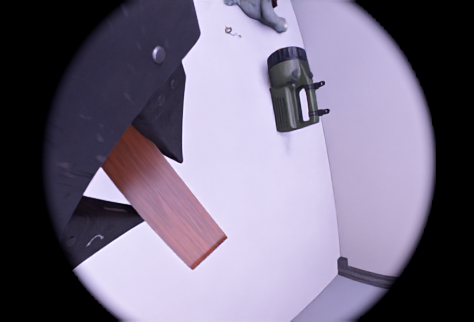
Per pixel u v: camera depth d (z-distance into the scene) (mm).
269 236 516
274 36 626
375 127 570
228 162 462
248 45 544
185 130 405
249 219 482
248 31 552
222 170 449
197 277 385
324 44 663
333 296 605
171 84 82
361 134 615
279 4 678
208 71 454
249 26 557
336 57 636
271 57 504
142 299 315
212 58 464
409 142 487
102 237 81
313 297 616
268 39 604
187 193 129
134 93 55
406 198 511
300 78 483
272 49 609
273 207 536
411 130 476
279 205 551
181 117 109
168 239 122
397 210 539
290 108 521
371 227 622
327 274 677
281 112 543
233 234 450
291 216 577
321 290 648
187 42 67
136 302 308
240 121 496
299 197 609
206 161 427
